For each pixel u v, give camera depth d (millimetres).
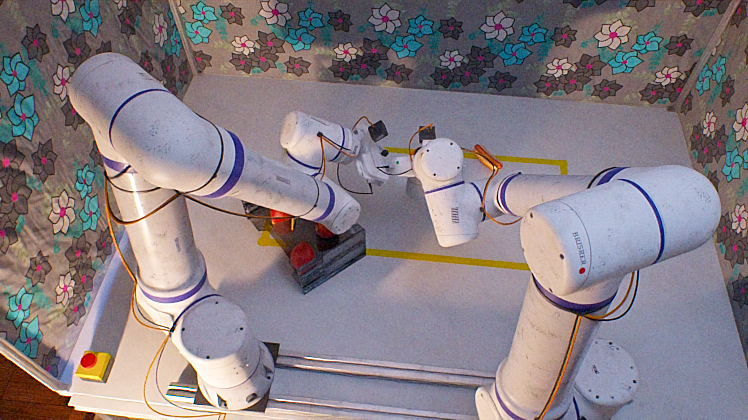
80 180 1582
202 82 2272
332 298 1709
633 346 1617
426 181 1351
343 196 1408
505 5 1906
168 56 2055
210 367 1277
